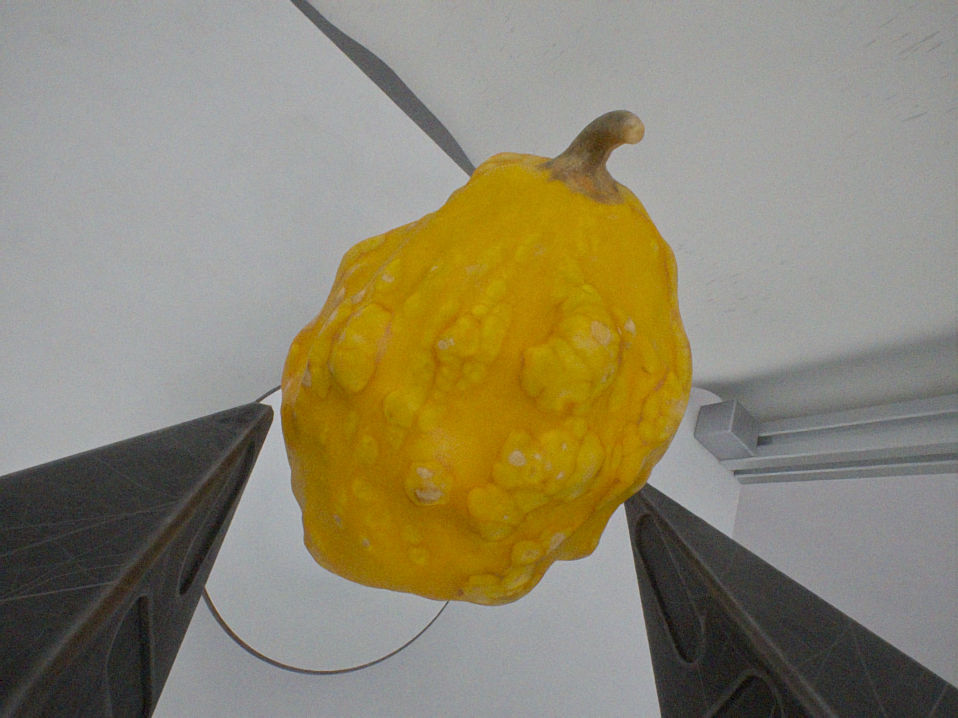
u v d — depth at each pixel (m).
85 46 0.260
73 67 0.254
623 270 0.068
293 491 0.082
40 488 0.054
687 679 0.072
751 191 0.319
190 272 0.262
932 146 0.262
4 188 0.227
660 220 0.361
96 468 0.060
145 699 0.058
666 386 0.068
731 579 0.073
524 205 0.068
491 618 0.308
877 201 0.296
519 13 0.303
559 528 0.068
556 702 0.318
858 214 0.307
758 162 0.302
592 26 0.287
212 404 0.252
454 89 0.360
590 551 0.080
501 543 0.065
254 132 0.300
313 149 0.319
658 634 0.080
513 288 0.063
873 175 0.285
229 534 0.227
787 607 0.070
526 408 0.061
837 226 0.318
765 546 1.055
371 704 0.259
